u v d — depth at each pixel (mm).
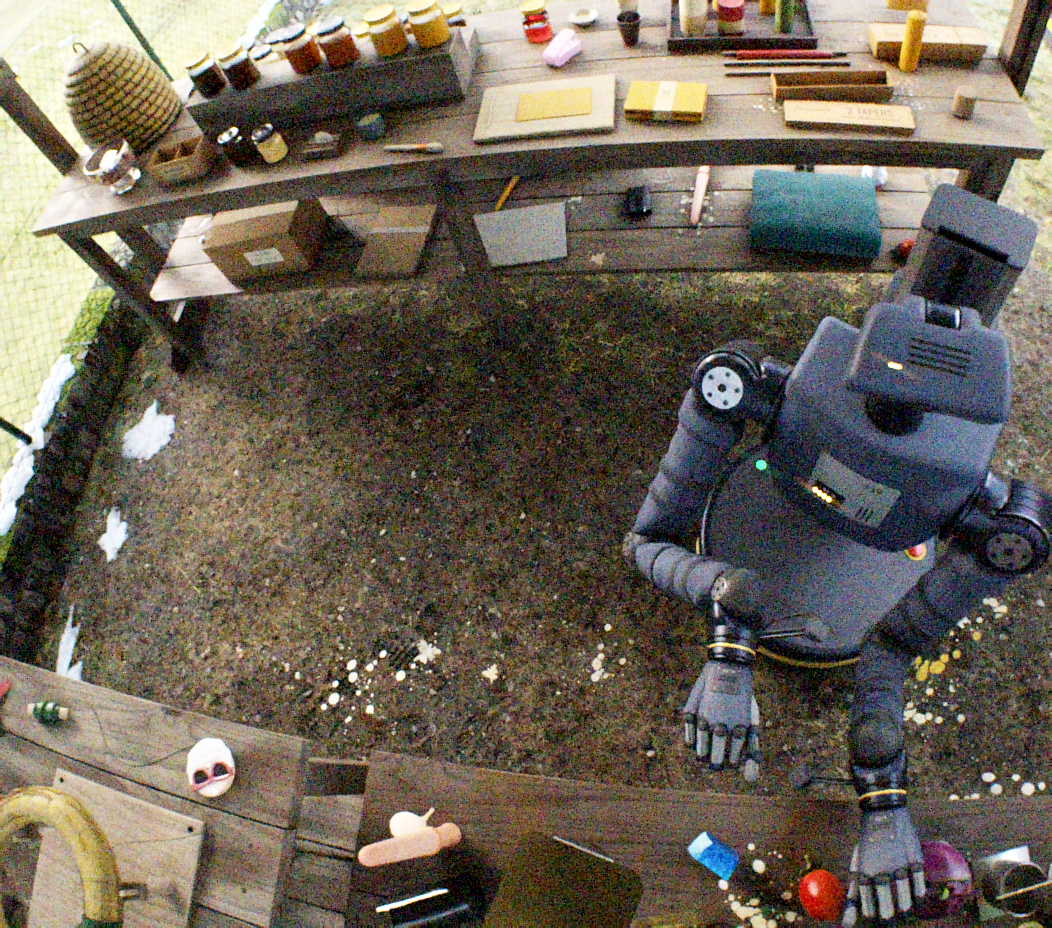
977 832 708
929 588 887
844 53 1281
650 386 1936
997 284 672
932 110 1163
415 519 1911
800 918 720
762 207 1665
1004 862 662
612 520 1781
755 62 1314
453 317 2213
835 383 841
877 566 1322
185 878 798
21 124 1671
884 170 1669
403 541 1888
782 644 1302
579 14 1525
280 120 1573
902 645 971
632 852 808
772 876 753
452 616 1759
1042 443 1583
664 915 761
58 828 715
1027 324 1742
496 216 1950
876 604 1289
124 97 1609
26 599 2005
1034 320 1742
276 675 1787
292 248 1956
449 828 848
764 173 1717
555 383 2011
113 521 2156
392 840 681
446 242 1960
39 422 2169
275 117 1565
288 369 2278
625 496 1803
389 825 889
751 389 913
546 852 755
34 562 2053
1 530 1987
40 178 3514
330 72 1434
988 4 2445
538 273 1835
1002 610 1433
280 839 814
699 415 973
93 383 2318
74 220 1670
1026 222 656
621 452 1863
